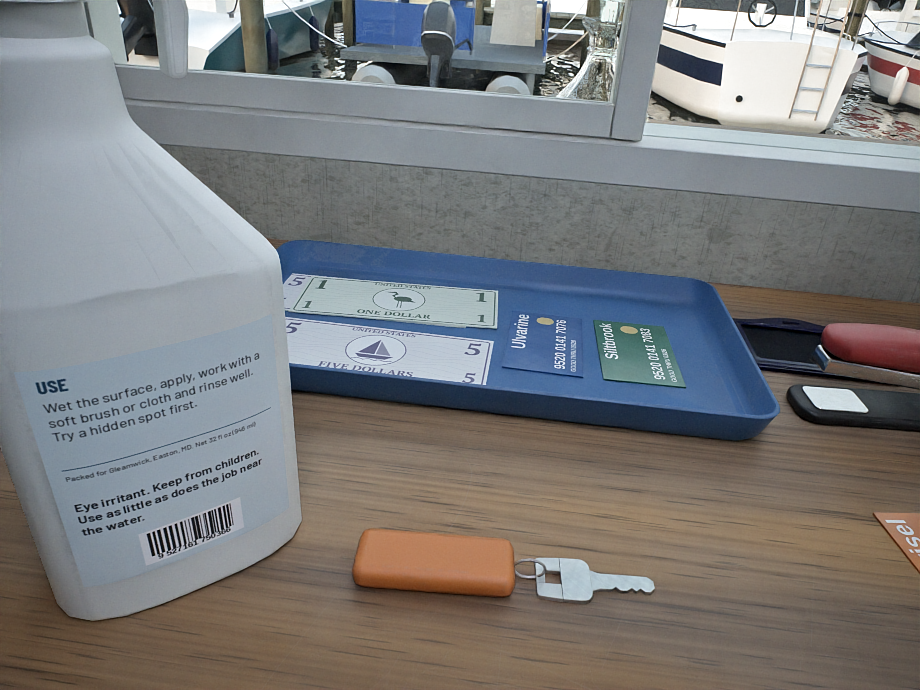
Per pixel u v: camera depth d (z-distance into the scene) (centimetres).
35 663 24.2
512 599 28.1
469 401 38.9
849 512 34.1
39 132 18.4
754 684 25.3
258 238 23.9
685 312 53.2
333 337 45.9
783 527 32.9
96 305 20.1
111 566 24.6
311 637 25.9
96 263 19.8
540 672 25.2
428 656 25.5
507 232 61.5
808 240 58.6
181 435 23.7
